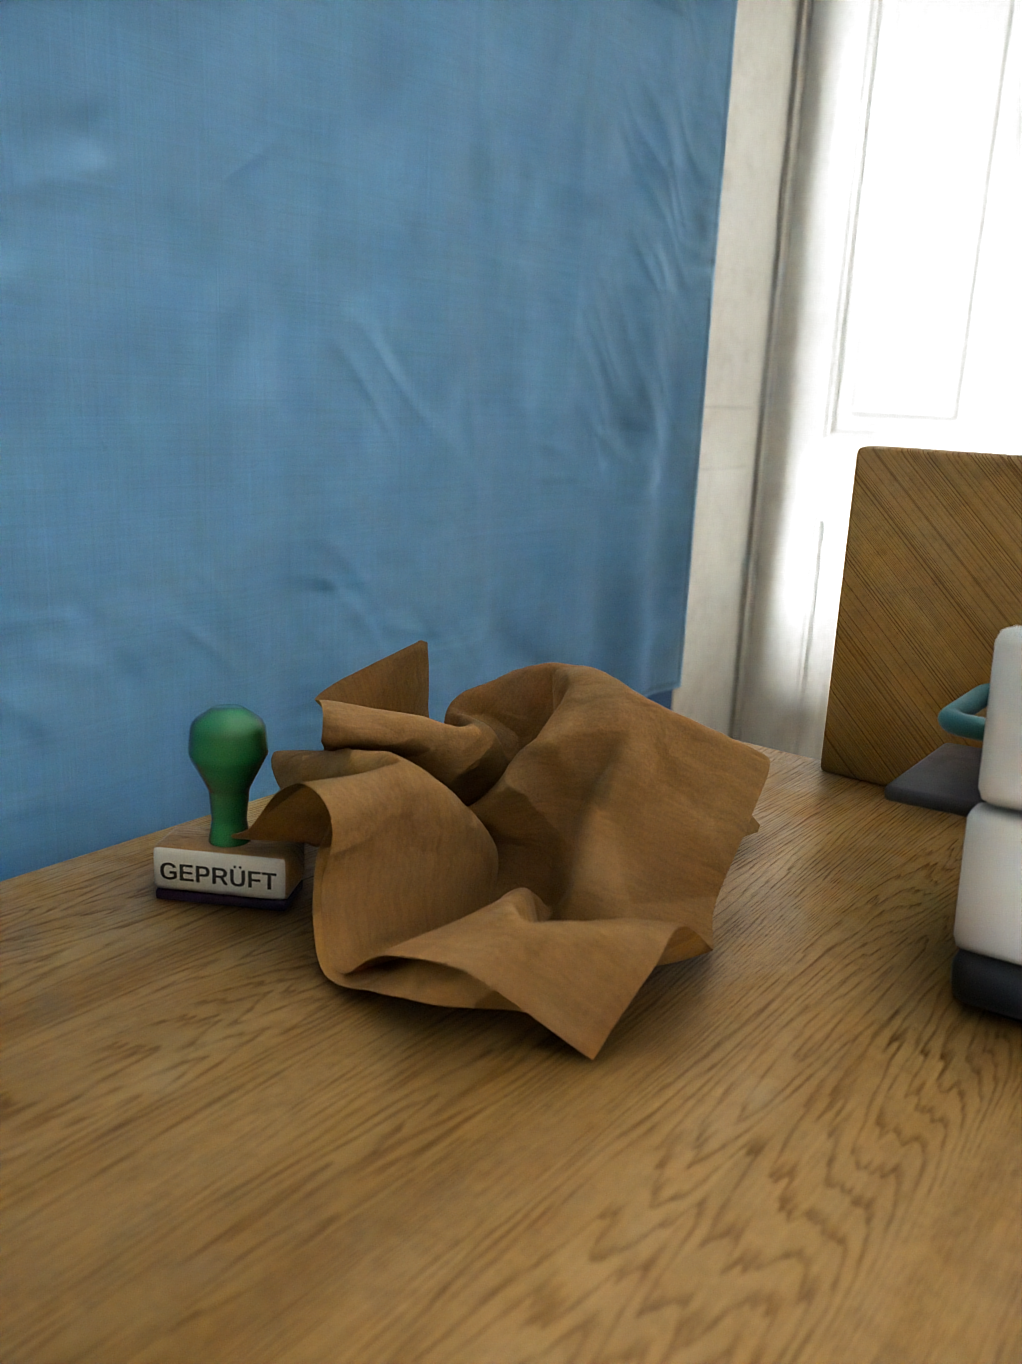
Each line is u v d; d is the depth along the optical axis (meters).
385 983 0.359
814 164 2.243
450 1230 0.269
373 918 0.389
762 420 2.363
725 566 2.362
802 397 2.336
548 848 0.435
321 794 0.368
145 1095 0.314
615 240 0.862
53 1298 0.245
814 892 0.463
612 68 0.816
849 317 2.266
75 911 0.418
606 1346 0.239
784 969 0.400
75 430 0.539
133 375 0.560
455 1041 0.347
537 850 0.440
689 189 0.931
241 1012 0.357
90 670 0.569
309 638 0.689
